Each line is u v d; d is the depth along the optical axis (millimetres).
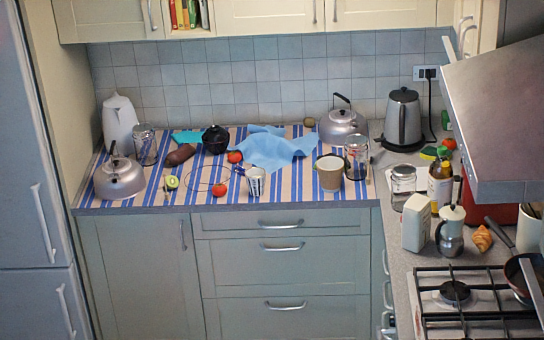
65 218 3232
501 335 2443
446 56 3449
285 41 3445
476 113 2041
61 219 3182
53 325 3433
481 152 1907
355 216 3200
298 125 3613
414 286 2654
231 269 3362
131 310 3499
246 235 3260
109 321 3526
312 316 3473
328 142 3446
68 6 3054
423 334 2468
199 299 3441
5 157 3015
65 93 3184
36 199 3032
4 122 2939
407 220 2755
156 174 3347
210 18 3054
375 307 3423
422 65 3472
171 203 3162
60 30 3105
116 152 3469
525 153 1842
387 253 2817
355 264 3312
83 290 3435
